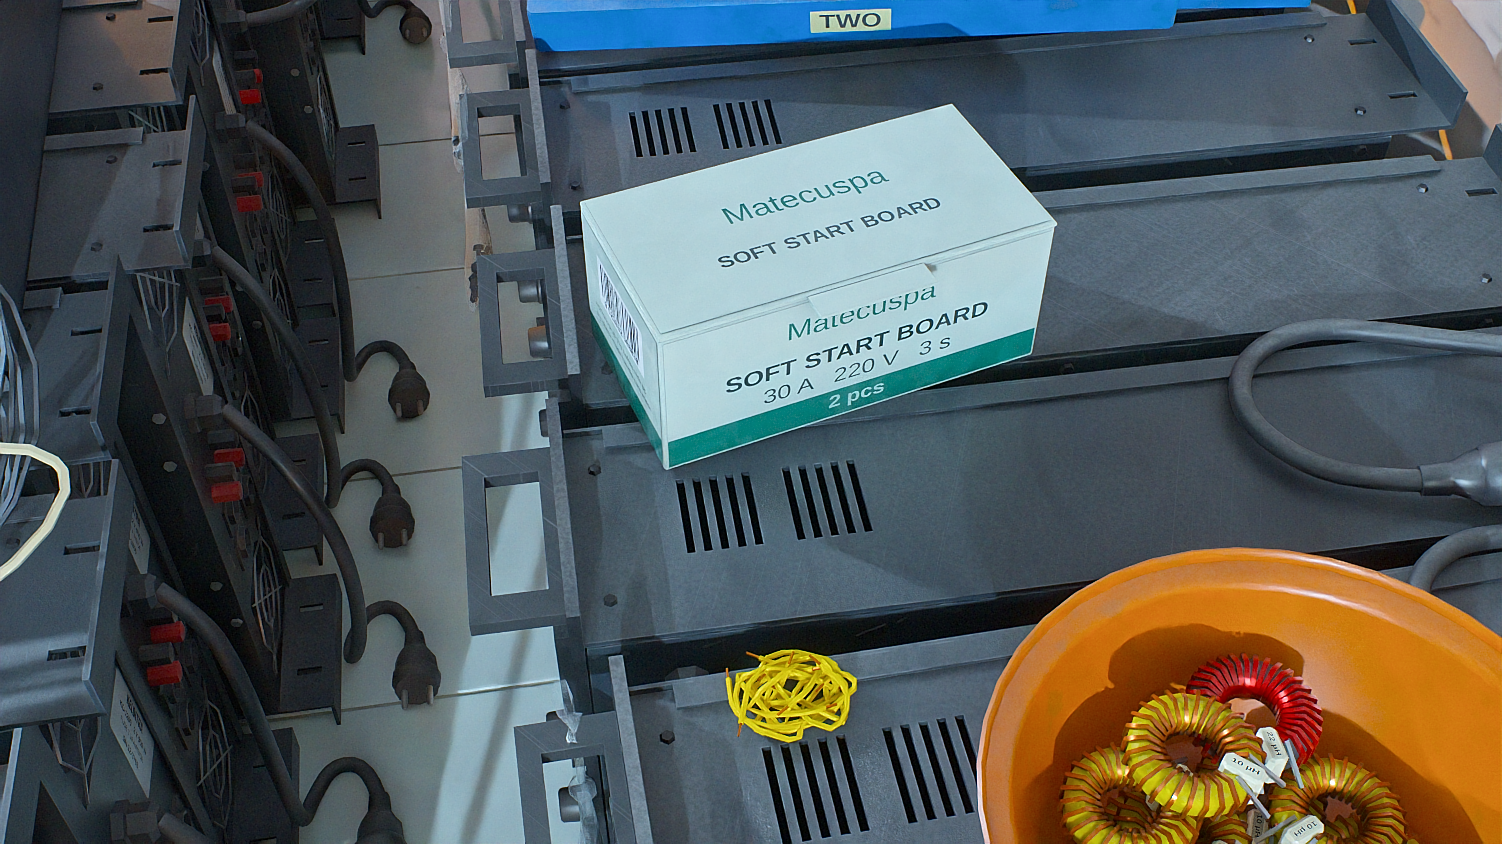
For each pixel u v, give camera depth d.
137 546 1.019
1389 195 0.981
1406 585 0.666
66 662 0.739
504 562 1.393
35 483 0.835
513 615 0.751
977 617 0.783
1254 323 0.902
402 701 1.263
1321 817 0.668
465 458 0.818
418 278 1.647
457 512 1.432
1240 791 0.609
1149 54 1.084
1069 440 0.839
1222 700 0.658
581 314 0.903
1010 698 0.633
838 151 0.850
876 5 1.036
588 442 0.836
